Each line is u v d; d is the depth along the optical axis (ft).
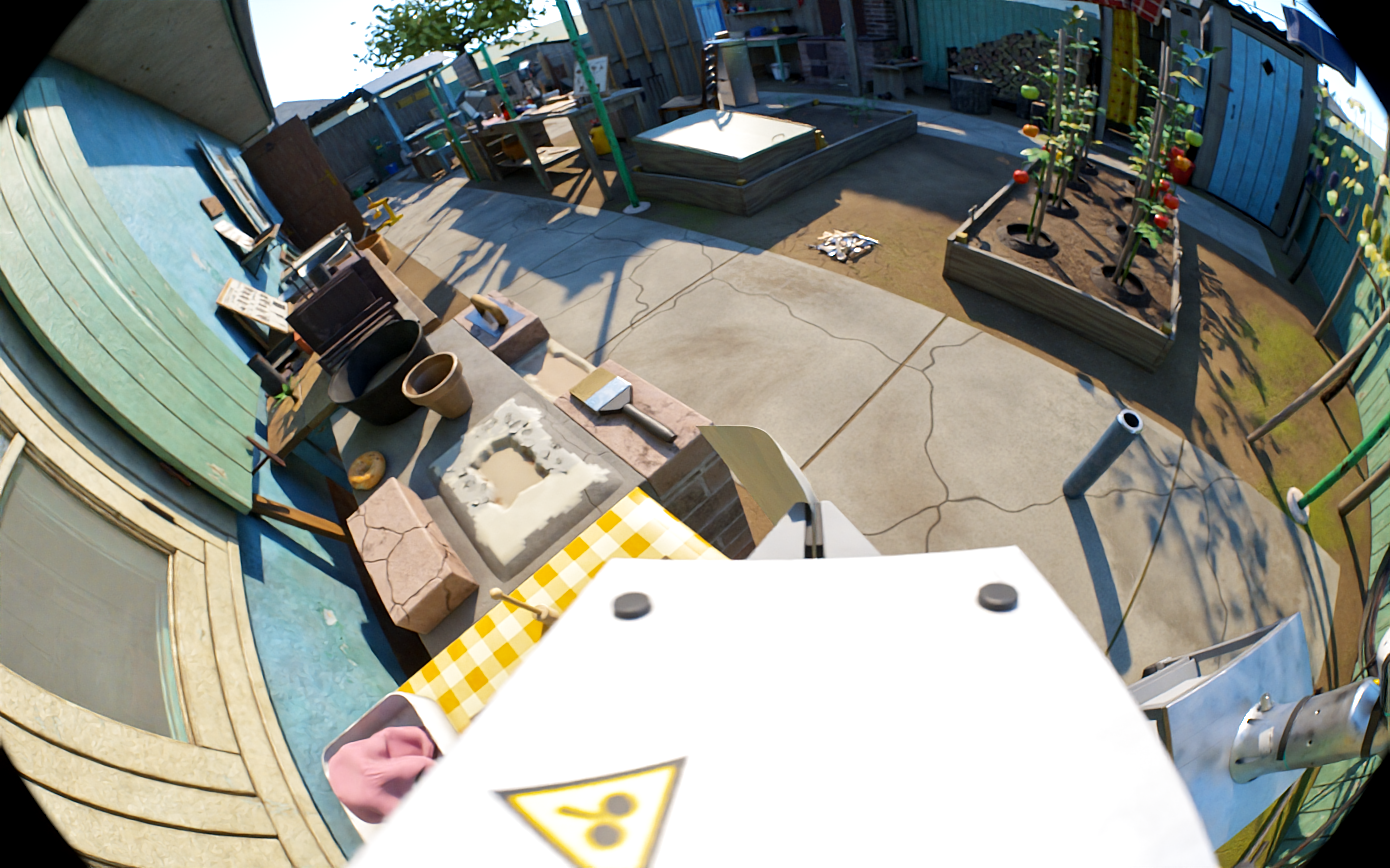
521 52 23.544
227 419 2.072
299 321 3.024
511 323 3.021
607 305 6.851
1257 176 4.584
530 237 9.302
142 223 2.035
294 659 1.599
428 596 1.634
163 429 1.374
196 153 4.631
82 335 0.837
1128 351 4.220
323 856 0.662
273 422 3.088
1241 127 3.998
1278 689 0.767
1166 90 2.018
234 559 1.610
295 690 1.423
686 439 2.102
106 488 0.903
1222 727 0.870
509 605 1.594
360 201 21.650
